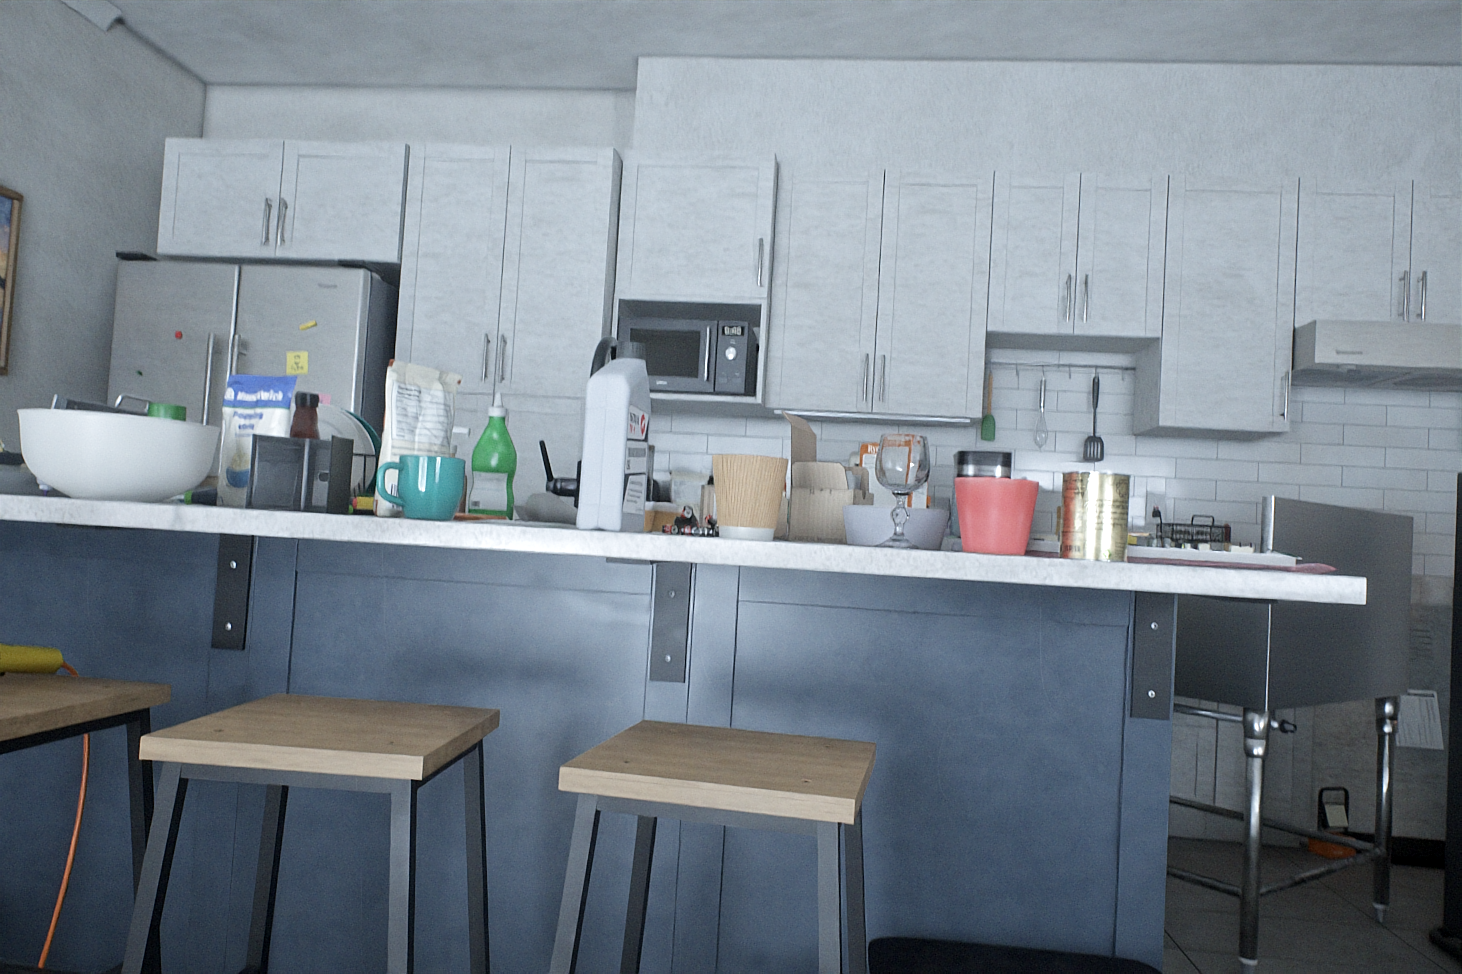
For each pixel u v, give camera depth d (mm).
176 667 1921
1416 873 3298
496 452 1914
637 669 1831
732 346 3853
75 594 1949
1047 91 3936
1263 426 3776
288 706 1451
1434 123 3784
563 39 3996
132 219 4201
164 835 1223
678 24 3823
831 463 1588
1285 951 2565
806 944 1778
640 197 3925
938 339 3922
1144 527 4119
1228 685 2422
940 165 3965
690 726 1481
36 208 3705
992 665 1768
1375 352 3586
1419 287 3743
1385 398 4048
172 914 1899
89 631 1942
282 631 1893
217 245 3946
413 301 3854
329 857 1873
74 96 3855
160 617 1929
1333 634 2558
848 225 3978
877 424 4248
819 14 3689
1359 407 4056
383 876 1861
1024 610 1759
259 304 3677
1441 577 3997
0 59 3515
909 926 1762
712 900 1790
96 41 3950
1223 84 3869
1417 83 3797
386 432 1515
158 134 4329
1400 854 3390
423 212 3876
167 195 3977
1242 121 3856
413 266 3861
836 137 4011
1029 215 3909
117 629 1937
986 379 4211
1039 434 4148
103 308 4065
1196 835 3549
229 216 3956
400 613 1881
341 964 1862
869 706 1786
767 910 1788
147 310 3721
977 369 3893
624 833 1820
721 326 3861
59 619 1950
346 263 3635
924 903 1761
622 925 1813
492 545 1363
